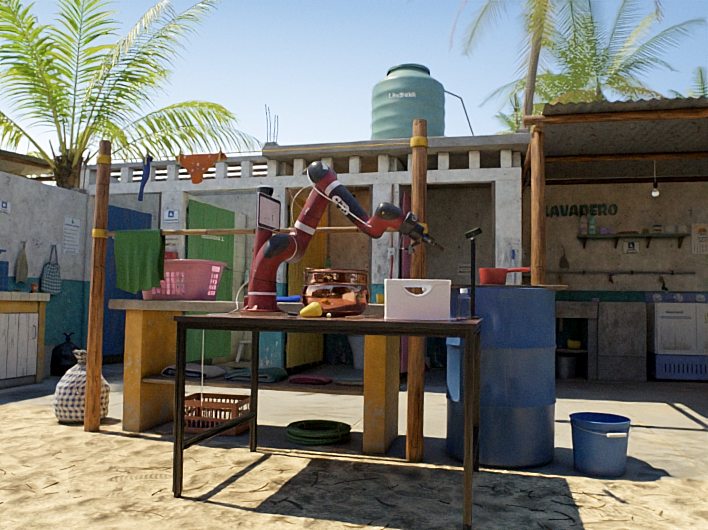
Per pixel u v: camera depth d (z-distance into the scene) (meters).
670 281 6.576
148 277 3.313
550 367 2.864
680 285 6.547
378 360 3.053
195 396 3.658
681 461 2.893
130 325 3.426
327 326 2.162
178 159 3.339
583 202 6.866
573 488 2.476
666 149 5.236
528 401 2.772
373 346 3.064
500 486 2.493
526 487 2.486
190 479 2.513
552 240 6.924
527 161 5.202
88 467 2.643
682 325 6.029
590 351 6.144
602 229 6.663
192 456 2.891
